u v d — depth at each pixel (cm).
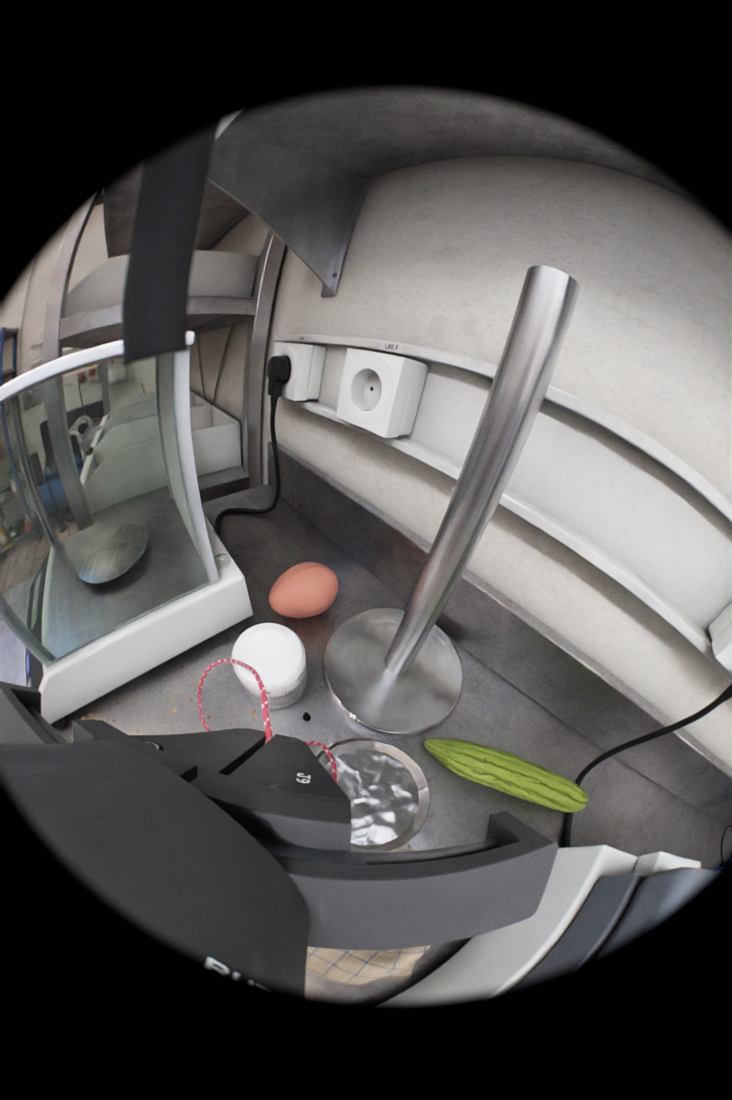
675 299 6.4
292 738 9.9
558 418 16.4
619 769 18.2
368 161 8.9
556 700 23.7
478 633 28.0
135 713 14.3
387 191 13.4
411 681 24.3
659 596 14.1
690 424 10.3
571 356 14.5
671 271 5.1
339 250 20.8
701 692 12.8
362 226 17.9
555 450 17.5
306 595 25.6
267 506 43.6
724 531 9.8
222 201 18.4
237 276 27.0
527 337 8.3
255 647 18.6
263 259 25.0
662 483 12.7
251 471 50.2
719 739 10.0
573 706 22.4
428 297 19.0
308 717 20.3
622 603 18.2
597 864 5.8
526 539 22.8
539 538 21.9
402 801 13.9
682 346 8.2
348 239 19.4
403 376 19.7
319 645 26.7
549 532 18.4
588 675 20.4
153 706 15.8
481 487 12.6
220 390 57.9
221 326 46.0
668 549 13.6
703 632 11.8
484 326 17.6
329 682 22.4
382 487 32.2
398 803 13.7
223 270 24.3
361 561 37.2
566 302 6.8
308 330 30.1
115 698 14.2
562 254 10.2
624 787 16.0
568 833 12.6
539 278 6.6
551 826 13.9
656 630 16.2
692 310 5.9
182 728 15.6
